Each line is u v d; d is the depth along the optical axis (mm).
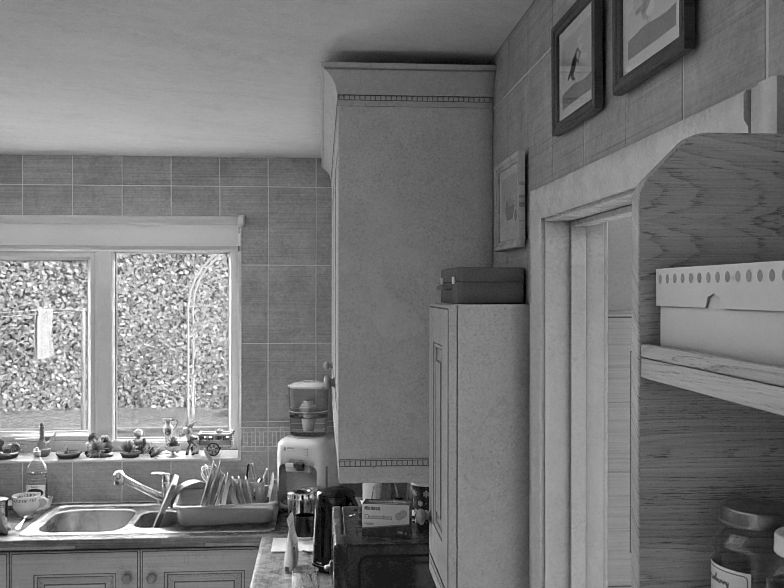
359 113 2260
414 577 2412
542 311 1761
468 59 2317
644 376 765
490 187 2286
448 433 1853
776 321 567
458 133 2279
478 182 2283
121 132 3390
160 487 3985
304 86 2624
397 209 2267
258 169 4015
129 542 3396
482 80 2266
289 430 4028
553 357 1757
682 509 778
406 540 2441
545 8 1755
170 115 3060
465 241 2281
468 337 1847
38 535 3429
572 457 1748
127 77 2515
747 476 783
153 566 3433
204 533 3463
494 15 1947
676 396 778
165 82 2575
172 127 3285
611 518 1953
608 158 1316
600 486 1765
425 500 2542
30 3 1867
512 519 1855
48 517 3721
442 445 1931
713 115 963
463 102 2279
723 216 781
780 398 538
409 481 2271
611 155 1303
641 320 775
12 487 3936
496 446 1852
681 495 778
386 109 2265
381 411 2266
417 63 2358
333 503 2970
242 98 2789
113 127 3286
